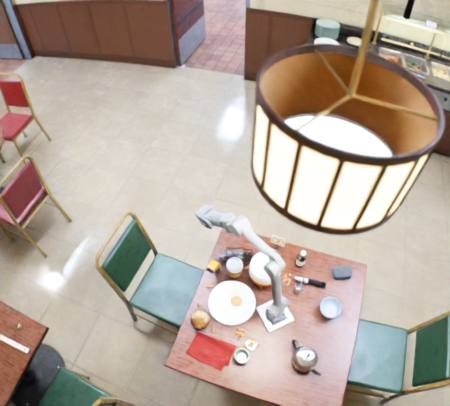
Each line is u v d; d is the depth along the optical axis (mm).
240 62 4561
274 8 3386
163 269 2225
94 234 2958
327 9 3173
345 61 778
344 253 2737
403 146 778
